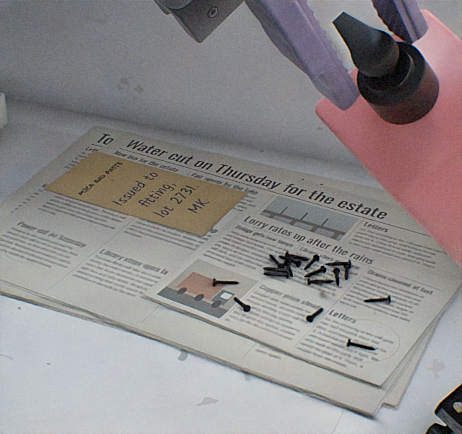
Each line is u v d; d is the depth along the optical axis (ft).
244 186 4.413
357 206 4.285
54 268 3.923
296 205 4.290
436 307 3.720
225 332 3.615
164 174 4.490
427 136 1.753
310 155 4.642
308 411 3.315
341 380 3.412
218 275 3.877
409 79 1.690
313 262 3.923
